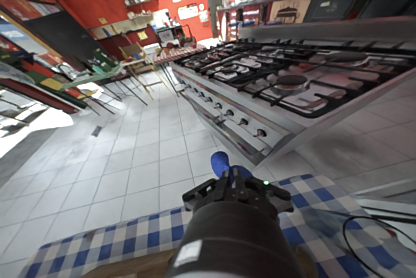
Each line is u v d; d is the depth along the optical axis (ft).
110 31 14.226
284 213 0.780
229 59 1.808
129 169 3.938
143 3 12.882
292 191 0.856
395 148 2.880
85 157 4.760
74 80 5.059
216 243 0.176
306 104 0.827
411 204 1.286
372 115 3.634
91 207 3.280
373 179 2.543
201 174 3.347
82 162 4.591
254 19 7.924
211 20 23.537
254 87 1.111
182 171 3.522
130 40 9.977
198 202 0.392
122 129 5.646
